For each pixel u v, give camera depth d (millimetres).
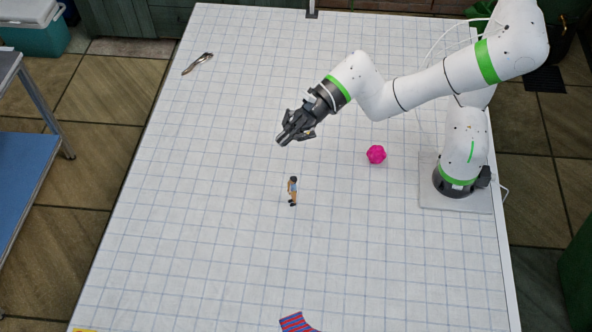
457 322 1504
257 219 1723
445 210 1736
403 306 1535
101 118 3167
